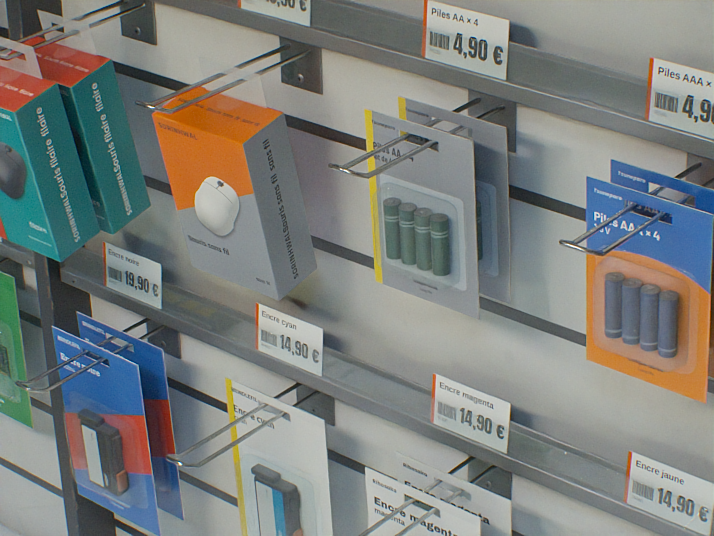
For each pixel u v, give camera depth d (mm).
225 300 1460
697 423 1192
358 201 1322
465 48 1167
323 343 1403
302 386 1434
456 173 1148
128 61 1430
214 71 1370
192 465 1323
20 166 1314
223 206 1273
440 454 1364
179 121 1253
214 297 1468
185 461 1576
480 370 1304
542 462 1260
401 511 1300
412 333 1336
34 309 1642
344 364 1356
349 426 1419
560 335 1242
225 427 1372
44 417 1697
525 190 1215
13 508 1796
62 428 1605
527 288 1246
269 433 1412
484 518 1290
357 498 1445
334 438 1436
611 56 1129
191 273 1476
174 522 1622
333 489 1460
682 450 1209
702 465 1202
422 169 1166
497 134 1151
